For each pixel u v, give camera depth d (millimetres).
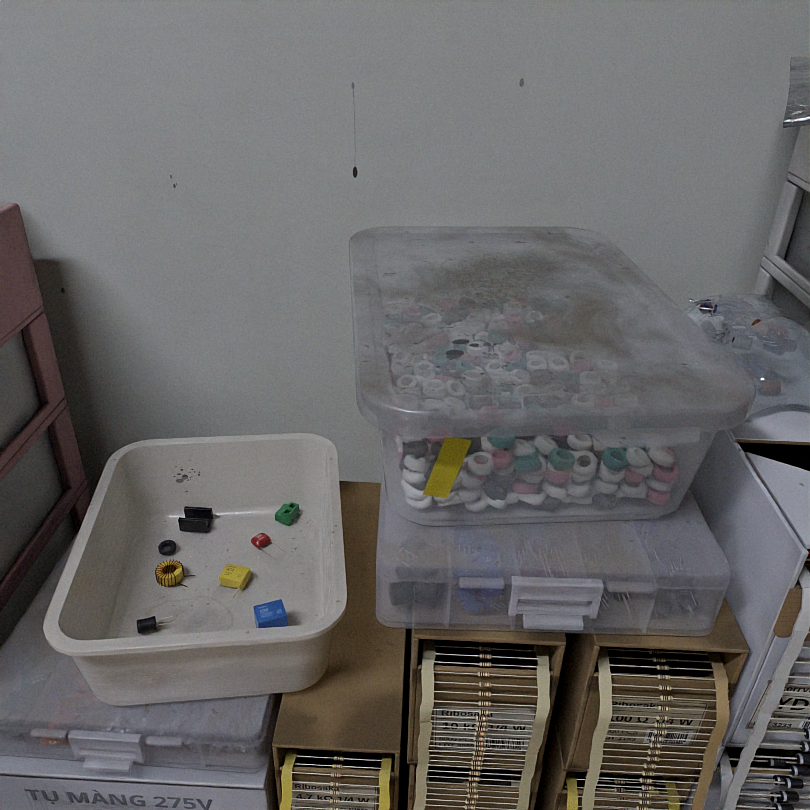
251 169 532
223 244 562
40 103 514
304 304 585
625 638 354
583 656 375
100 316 598
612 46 481
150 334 604
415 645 356
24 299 530
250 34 486
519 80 494
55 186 544
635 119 504
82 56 497
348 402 630
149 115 515
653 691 368
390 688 455
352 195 539
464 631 355
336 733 427
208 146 525
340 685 456
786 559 326
